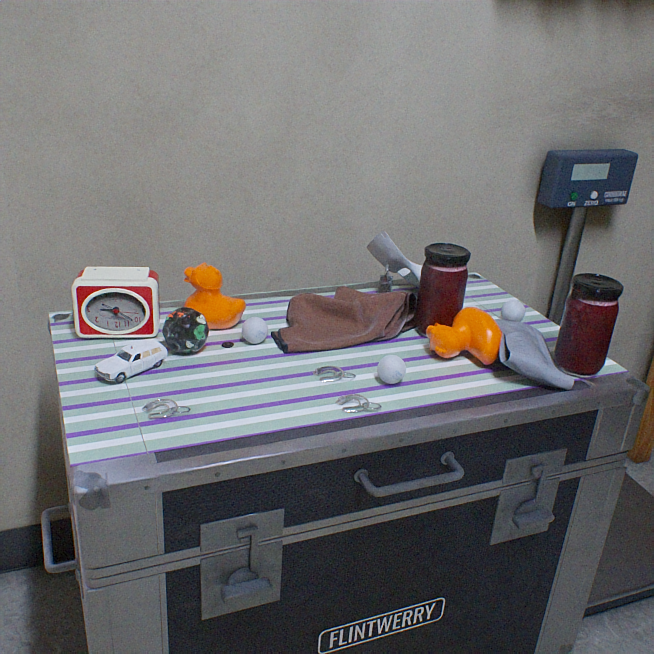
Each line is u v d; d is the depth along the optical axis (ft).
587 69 4.701
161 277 4.249
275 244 4.425
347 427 2.826
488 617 3.575
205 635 2.888
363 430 2.802
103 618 2.645
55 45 3.544
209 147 4.028
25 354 4.149
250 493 2.667
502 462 3.126
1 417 4.258
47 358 4.207
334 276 4.672
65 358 3.178
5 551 4.638
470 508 3.174
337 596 3.088
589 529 3.581
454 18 4.227
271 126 4.105
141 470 2.490
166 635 2.805
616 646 4.462
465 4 4.215
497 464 3.119
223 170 4.112
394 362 3.088
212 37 3.790
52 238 3.929
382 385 3.137
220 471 2.564
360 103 4.239
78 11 3.518
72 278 4.061
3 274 3.916
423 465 2.949
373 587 3.152
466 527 3.219
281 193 4.298
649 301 5.837
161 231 4.132
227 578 2.789
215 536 2.677
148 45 3.695
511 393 3.151
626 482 5.664
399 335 3.603
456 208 4.790
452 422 2.902
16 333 4.079
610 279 3.246
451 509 3.129
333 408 2.941
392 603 3.247
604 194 4.899
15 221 3.823
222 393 2.993
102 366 3.002
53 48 3.547
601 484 3.460
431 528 3.132
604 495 3.507
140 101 3.795
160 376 3.088
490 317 3.344
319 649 3.184
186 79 3.832
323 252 4.569
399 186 4.566
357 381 3.156
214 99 3.928
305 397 3.006
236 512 2.680
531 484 3.250
